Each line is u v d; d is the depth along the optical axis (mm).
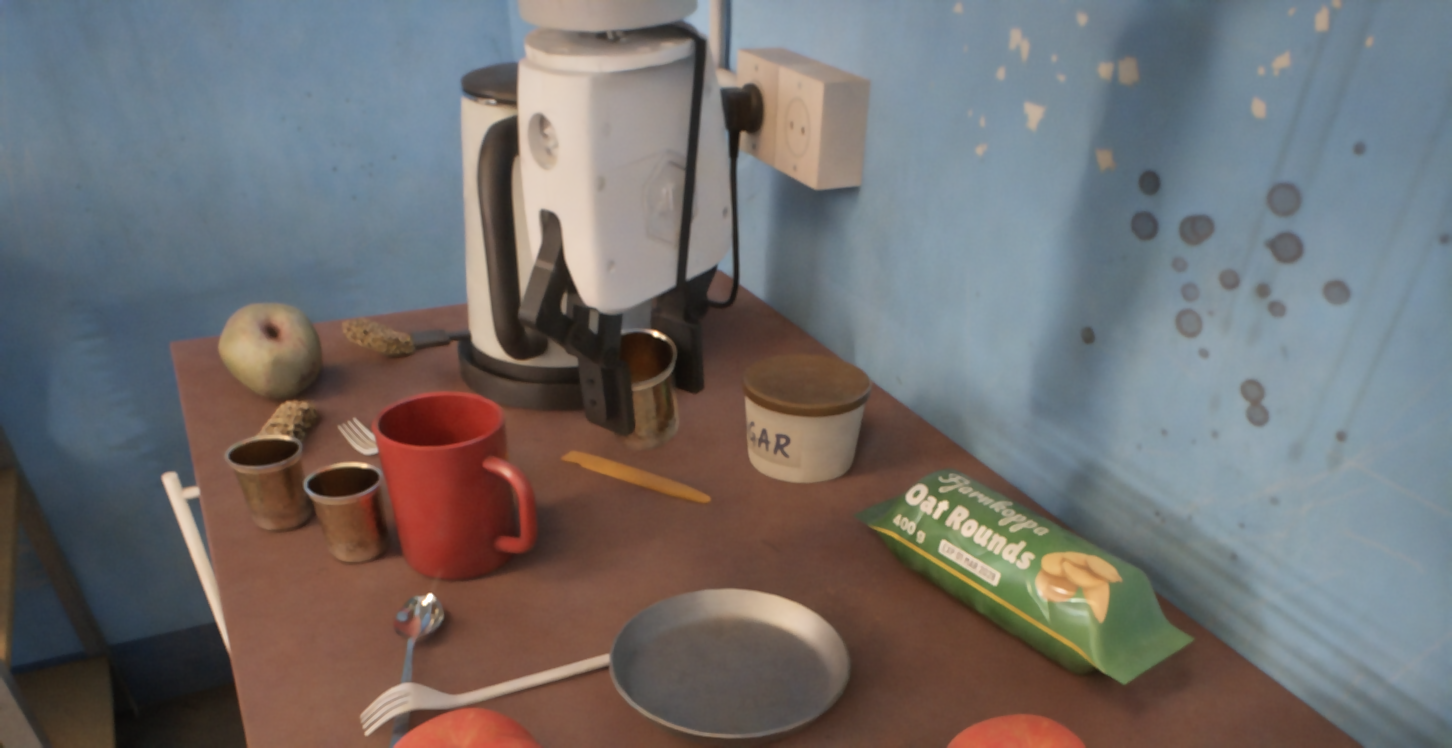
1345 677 561
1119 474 670
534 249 476
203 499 718
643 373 581
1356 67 470
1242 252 546
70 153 1381
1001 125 679
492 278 723
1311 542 557
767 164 961
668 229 481
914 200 781
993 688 588
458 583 650
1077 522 719
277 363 798
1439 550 496
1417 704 528
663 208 473
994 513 604
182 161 1438
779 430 731
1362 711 557
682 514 721
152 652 1862
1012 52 653
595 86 418
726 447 798
